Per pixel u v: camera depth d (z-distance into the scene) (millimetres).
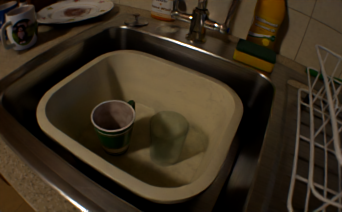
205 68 515
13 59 397
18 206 941
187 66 534
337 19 424
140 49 568
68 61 461
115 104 449
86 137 483
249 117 515
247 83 486
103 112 446
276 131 331
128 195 384
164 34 536
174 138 518
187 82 500
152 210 386
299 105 359
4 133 252
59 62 437
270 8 457
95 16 545
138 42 559
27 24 394
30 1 592
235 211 256
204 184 292
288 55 559
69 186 221
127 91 571
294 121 366
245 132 529
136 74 547
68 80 418
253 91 487
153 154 477
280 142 319
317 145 298
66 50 443
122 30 556
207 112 507
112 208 213
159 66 512
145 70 534
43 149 250
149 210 385
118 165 444
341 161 140
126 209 215
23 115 385
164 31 548
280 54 570
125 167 443
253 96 492
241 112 412
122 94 571
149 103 573
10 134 254
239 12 558
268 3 454
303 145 324
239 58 477
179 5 626
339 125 379
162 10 593
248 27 571
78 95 451
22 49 425
